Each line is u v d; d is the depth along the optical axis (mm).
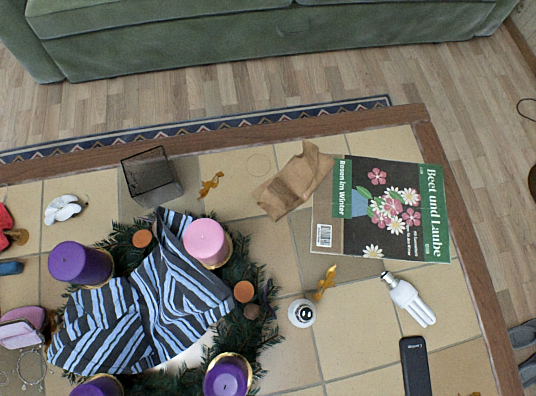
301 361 536
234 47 1345
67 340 448
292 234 616
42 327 488
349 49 1553
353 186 654
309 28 1283
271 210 607
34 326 475
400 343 546
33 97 1339
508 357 556
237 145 674
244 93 1417
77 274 409
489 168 1374
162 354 522
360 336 557
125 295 499
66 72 1251
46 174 620
